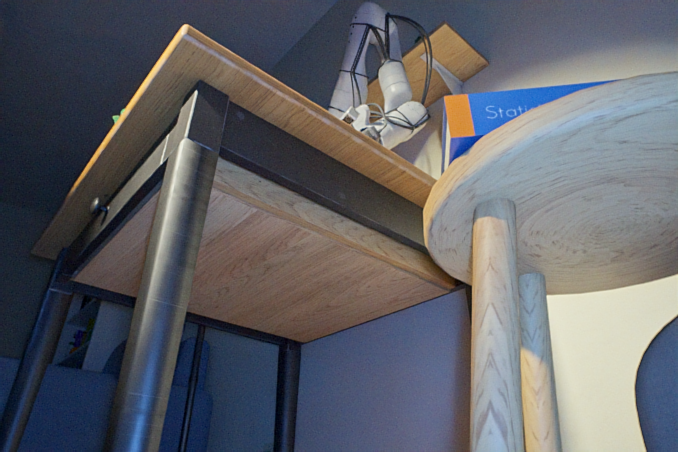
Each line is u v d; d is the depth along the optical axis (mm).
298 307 1102
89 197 887
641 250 450
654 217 400
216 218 768
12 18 2418
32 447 1323
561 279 509
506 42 1305
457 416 1010
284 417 1261
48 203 3915
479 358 313
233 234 813
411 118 1091
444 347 1100
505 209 373
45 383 1402
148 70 2695
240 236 818
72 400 1431
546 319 482
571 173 349
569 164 340
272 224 782
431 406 1069
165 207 541
